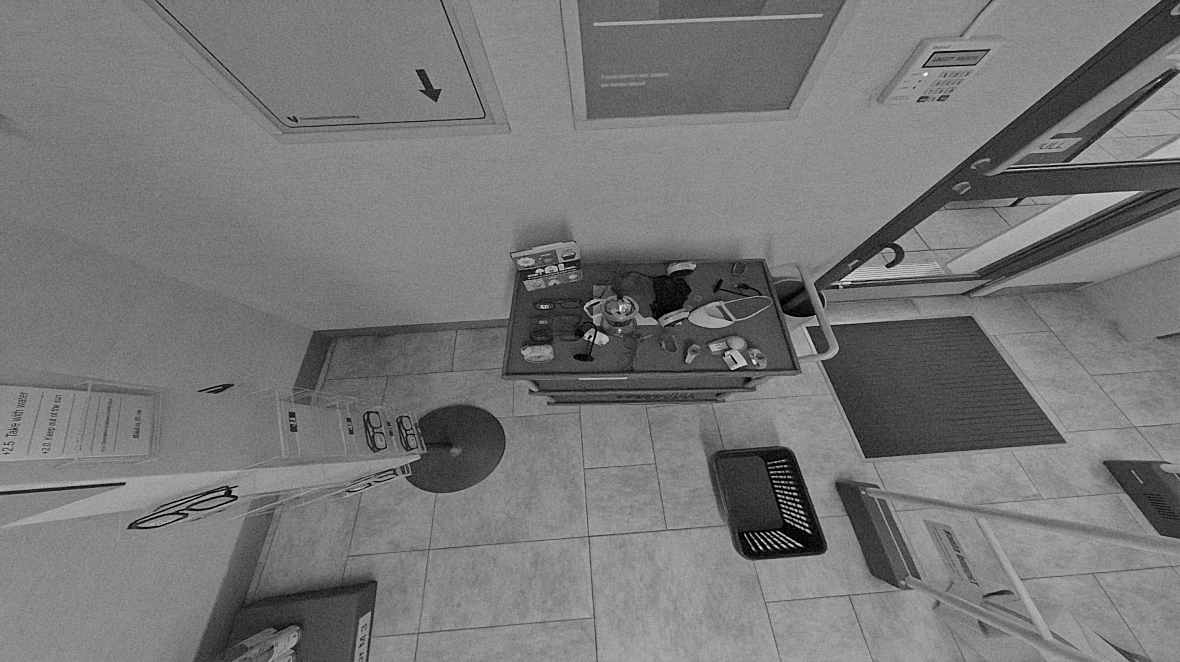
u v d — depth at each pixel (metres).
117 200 0.880
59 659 0.899
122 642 1.012
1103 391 1.733
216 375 1.335
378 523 1.467
